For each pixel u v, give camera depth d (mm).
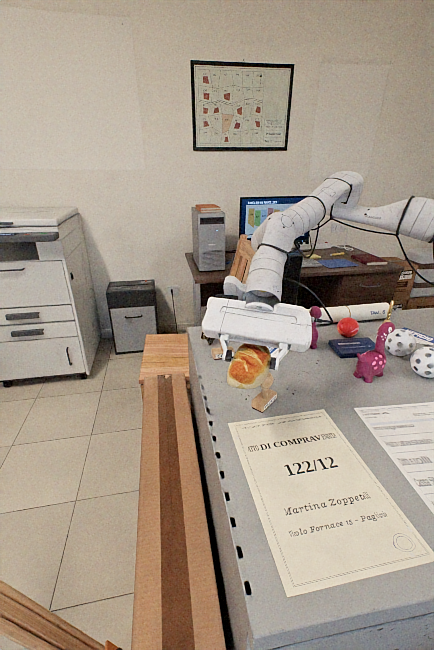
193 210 2162
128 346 2583
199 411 836
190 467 784
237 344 953
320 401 723
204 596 555
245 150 2407
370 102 2434
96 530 1359
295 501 509
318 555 441
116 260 2600
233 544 454
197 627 520
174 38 2085
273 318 605
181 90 2203
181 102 2230
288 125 2386
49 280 1929
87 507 1449
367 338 951
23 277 1898
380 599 399
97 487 1537
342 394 745
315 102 2370
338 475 552
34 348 2094
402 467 567
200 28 2087
